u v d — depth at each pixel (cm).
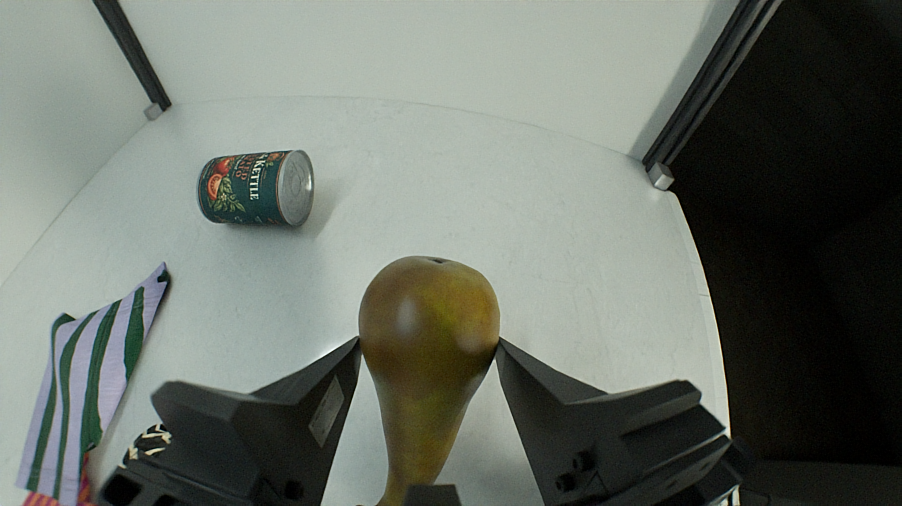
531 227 26.3
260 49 28.5
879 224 90.1
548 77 29.9
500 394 17.8
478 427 16.4
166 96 33.2
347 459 14.0
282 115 32.9
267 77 32.8
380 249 23.1
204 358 15.4
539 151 33.2
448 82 33.0
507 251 24.5
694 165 145.6
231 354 16.2
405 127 32.7
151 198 22.5
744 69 81.4
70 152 18.0
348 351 9.6
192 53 27.0
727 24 15.9
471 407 17.1
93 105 19.7
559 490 5.4
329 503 11.9
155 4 18.3
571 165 32.6
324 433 7.0
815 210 128.6
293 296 19.8
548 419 7.1
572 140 36.0
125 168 24.8
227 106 34.4
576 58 26.9
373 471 13.8
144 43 23.1
